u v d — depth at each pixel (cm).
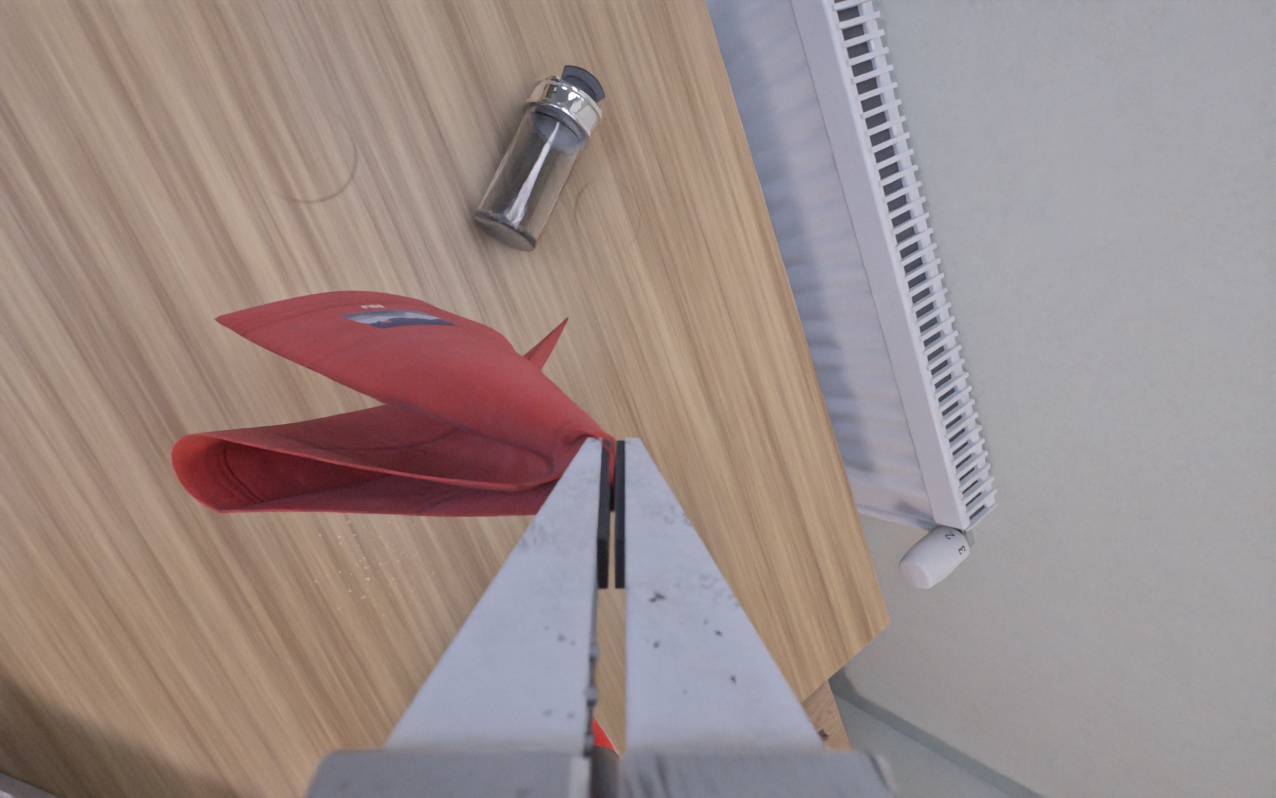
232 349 38.2
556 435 15.2
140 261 35.9
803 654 61.6
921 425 71.3
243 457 28.6
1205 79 47.9
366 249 41.4
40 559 34.5
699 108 52.7
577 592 9.8
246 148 38.0
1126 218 55.8
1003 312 68.3
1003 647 89.3
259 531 39.4
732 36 69.0
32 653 34.6
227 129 37.5
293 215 39.3
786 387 58.8
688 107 52.2
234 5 37.3
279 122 38.7
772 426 58.2
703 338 54.1
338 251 40.6
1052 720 87.9
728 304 55.2
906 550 96.6
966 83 61.4
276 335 23.8
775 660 60.0
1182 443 60.0
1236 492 58.1
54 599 34.9
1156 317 57.2
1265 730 65.4
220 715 38.9
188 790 38.3
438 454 26.0
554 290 47.6
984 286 68.7
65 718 35.4
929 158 67.5
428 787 6.7
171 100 36.1
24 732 34.6
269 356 39.1
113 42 34.8
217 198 37.4
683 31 51.6
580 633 9.1
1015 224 63.4
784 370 58.6
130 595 36.5
